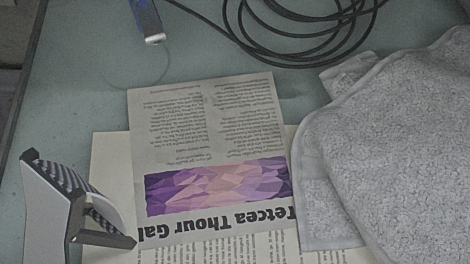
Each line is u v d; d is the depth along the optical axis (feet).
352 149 1.333
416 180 1.258
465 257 1.207
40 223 1.130
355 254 1.325
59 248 1.129
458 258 1.207
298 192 1.380
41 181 1.044
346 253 1.326
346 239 1.327
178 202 1.386
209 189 1.402
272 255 1.325
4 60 2.712
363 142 1.338
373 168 1.302
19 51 2.650
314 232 1.335
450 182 1.241
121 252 1.330
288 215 1.369
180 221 1.363
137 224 1.360
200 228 1.355
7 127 1.515
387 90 1.413
